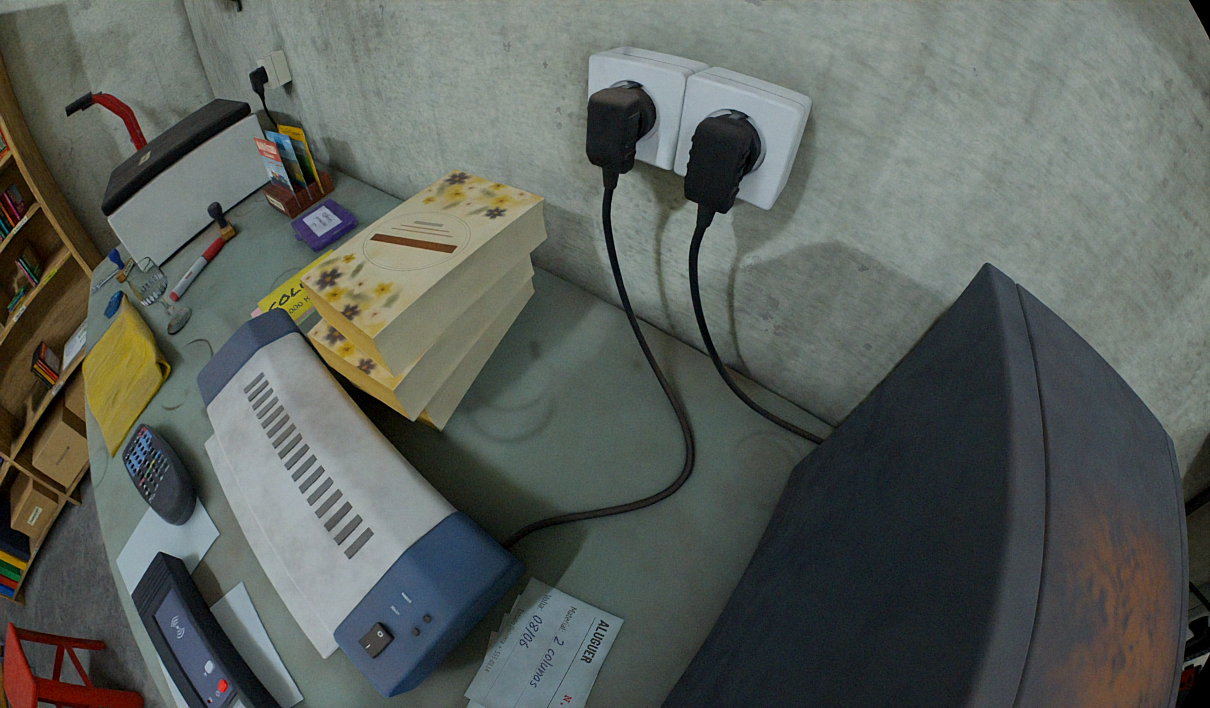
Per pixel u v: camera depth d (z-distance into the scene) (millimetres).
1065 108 81
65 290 680
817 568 147
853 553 125
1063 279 129
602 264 395
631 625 233
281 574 209
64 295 680
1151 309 79
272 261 458
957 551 69
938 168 158
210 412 254
